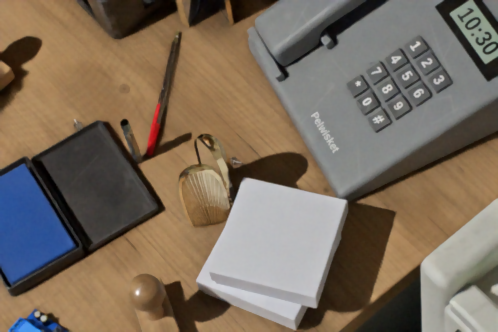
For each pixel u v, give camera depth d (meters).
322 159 1.131
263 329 1.080
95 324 1.099
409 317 1.198
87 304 1.109
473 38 1.120
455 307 0.876
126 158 1.167
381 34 1.155
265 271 1.051
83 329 1.098
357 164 1.117
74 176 1.170
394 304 1.149
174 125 1.189
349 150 1.125
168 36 1.239
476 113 1.102
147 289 1.031
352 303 1.083
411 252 1.100
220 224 1.133
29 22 1.266
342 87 1.150
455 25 1.131
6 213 1.146
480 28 1.121
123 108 1.204
